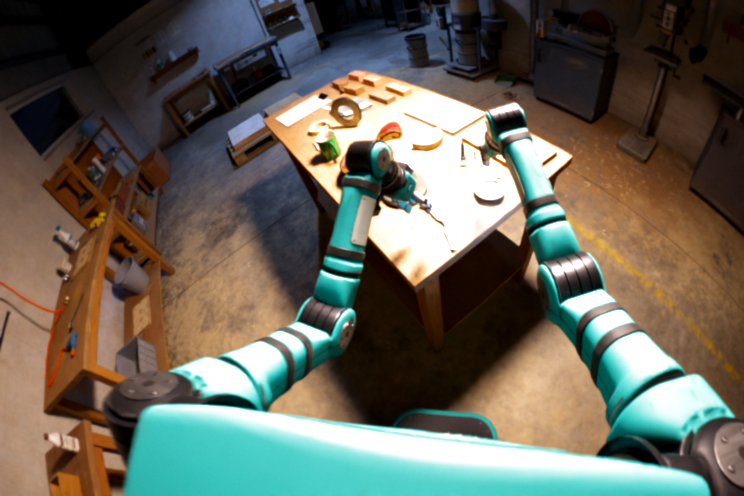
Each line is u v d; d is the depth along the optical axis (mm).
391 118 1211
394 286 1454
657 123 1814
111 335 1593
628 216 1562
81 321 935
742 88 801
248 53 3944
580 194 1769
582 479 62
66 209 1597
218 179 3038
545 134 2227
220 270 2131
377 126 1194
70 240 1387
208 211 2690
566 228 365
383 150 476
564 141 2127
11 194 918
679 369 145
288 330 388
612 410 175
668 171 1672
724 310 960
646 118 1722
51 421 675
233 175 2983
